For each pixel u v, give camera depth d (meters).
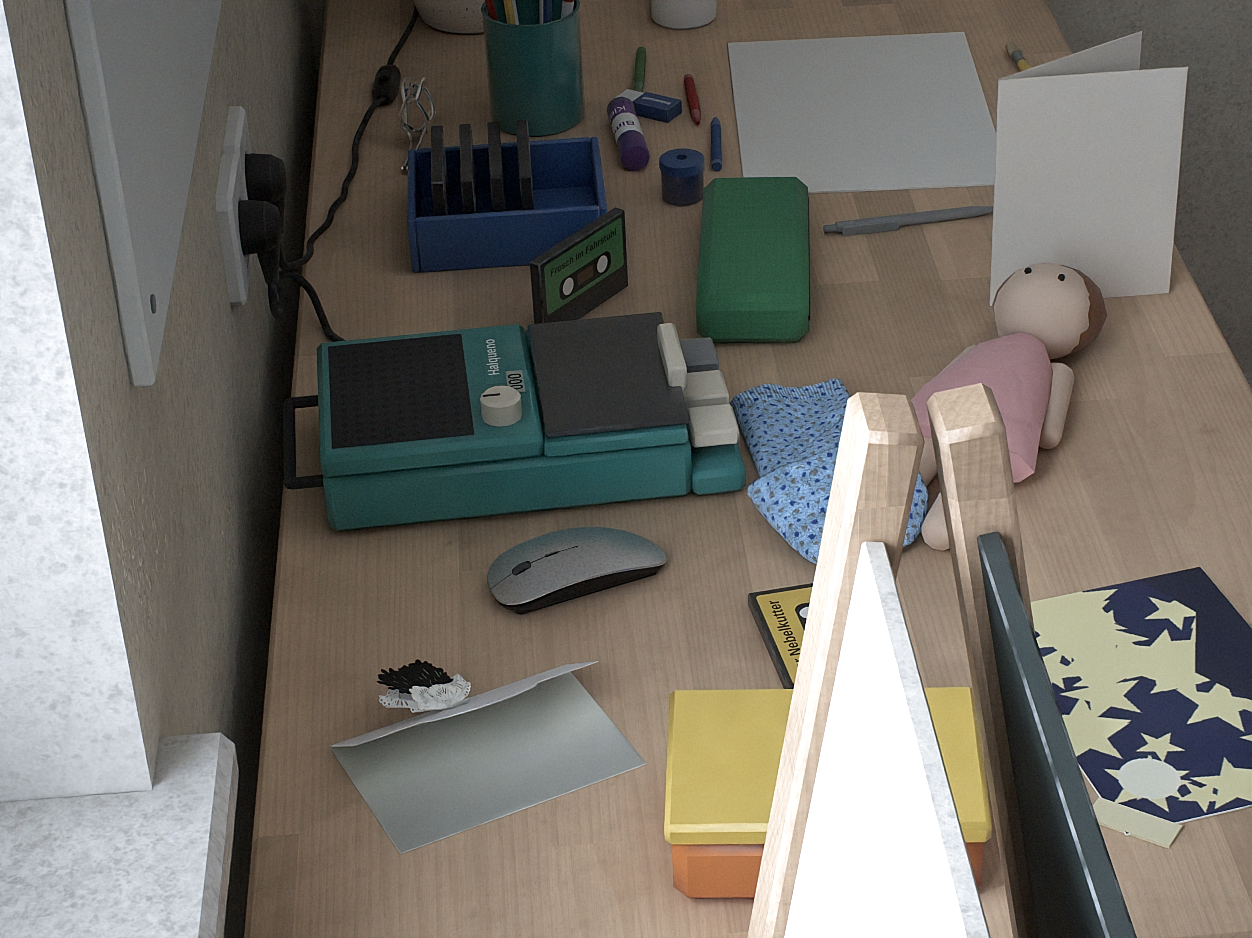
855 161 2.036
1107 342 1.784
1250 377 2.786
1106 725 1.427
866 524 0.831
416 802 1.398
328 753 1.439
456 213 1.984
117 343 1.211
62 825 1.197
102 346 1.168
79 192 1.137
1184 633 1.495
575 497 1.623
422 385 1.654
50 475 1.117
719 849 1.299
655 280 1.889
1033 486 1.636
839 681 0.857
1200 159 2.644
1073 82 1.742
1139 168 1.782
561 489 1.619
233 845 1.493
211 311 1.572
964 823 1.280
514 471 1.607
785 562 1.577
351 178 2.044
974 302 1.840
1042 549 1.576
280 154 2.093
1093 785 1.385
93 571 1.146
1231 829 1.352
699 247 1.929
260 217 1.669
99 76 1.151
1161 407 1.709
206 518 1.480
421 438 1.600
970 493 0.827
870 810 0.798
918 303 1.842
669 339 1.663
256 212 1.670
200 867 1.168
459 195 2.010
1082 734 1.421
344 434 1.608
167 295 1.304
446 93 2.185
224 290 1.646
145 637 1.230
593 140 1.991
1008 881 0.930
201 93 1.505
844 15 2.289
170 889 1.157
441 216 1.893
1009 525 0.835
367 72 2.229
